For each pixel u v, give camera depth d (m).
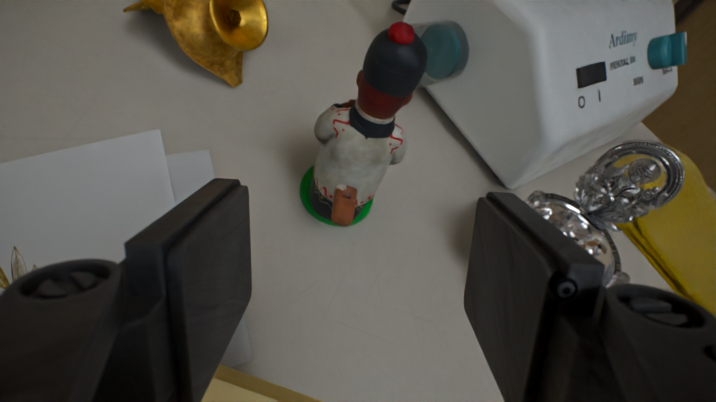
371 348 0.269
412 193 0.350
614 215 0.277
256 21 0.318
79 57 0.327
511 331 0.071
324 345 0.262
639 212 0.269
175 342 0.062
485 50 0.340
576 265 0.057
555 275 0.059
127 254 0.057
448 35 0.349
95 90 0.314
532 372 0.064
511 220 0.077
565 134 0.326
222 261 0.077
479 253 0.091
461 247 0.334
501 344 0.076
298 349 0.256
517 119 0.337
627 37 0.365
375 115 0.230
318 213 0.300
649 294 0.057
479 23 0.337
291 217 0.304
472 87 0.364
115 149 0.152
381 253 0.310
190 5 0.306
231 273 0.084
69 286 0.052
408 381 0.265
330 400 0.246
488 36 0.334
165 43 0.361
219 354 0.078
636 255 0.388
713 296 0.378
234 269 0.086
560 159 0.387
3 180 0.161
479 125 0.371
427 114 0.411
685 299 0.054
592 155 0.454
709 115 1.415
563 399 0.057
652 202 0.266
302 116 0.361
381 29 0.467
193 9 0.306
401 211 0.337
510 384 0.071
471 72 0.359
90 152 0.154
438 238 0.333
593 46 0.338
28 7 0.339
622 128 0.439
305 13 0.442
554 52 0.309
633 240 0.395
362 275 0.296
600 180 0.275
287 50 0.402
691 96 1.439
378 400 0.253
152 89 0.330
